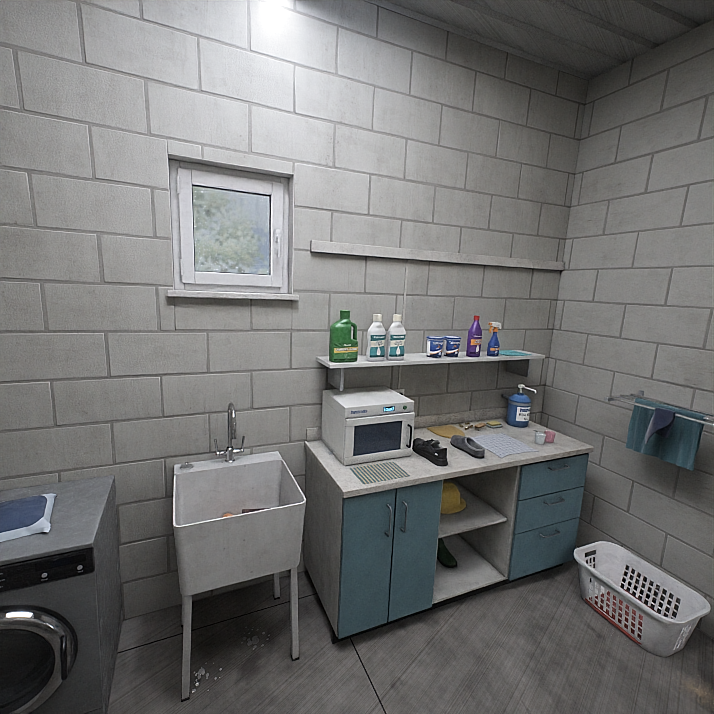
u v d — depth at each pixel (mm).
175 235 2012
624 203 2584
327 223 2229
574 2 2093
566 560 2656
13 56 1608
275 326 2216
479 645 2117
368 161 2259
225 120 1937
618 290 2631
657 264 2419
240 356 2169
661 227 2397
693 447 2098
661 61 2382
